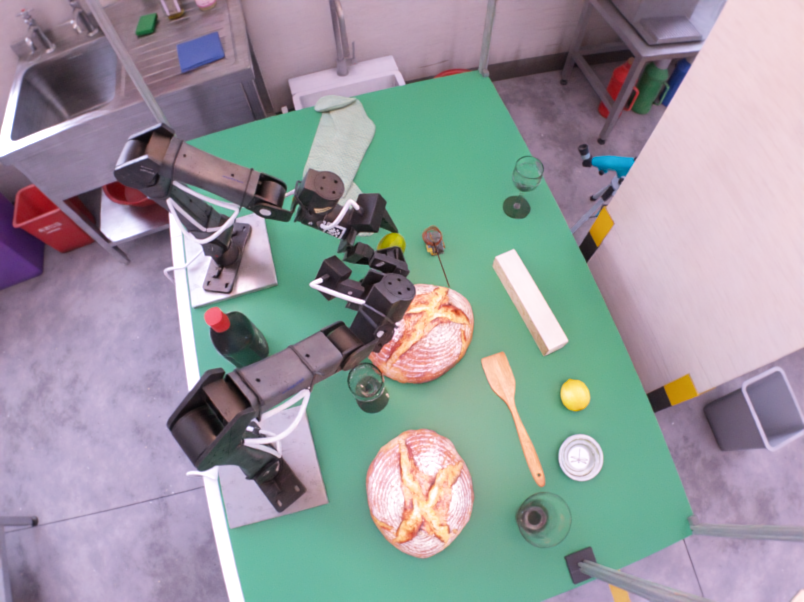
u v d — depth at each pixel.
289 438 0.984
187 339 1.086
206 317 0.862
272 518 0.937
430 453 0.903
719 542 1.619
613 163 1.735
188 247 1.156
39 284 2.052
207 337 1.084
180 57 1.395
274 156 1.277
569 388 0.983
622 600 1.558
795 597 0.349
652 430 0.997
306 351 0.697
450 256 1.157
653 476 0.959
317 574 0.897
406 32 2.037
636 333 1.180
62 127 1.305
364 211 0.849
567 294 1.119
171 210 0.849
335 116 1.306
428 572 0.898
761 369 1.876
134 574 1.593
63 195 1.543
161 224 1.928
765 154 0.639
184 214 0.886
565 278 1.134
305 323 1.096
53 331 1.962
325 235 1.181
